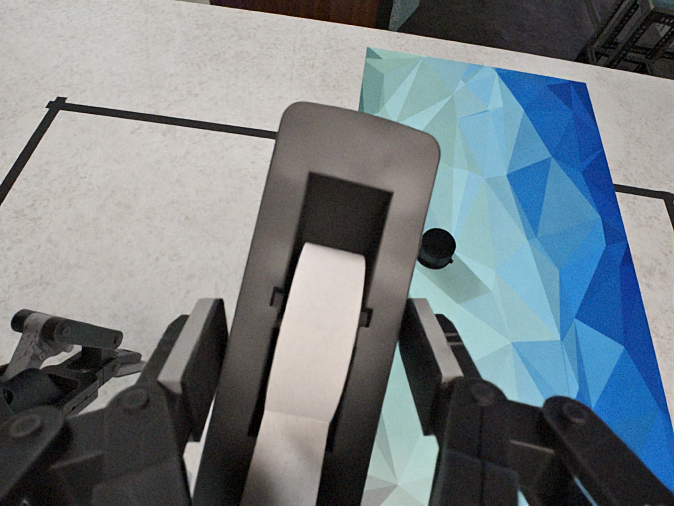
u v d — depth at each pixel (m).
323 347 0.094
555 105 0.544
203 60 0.525
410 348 0.113
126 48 0.524
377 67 0.547
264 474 0.096
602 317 0.401
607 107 0.554
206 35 0.549
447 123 0.509
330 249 0.115
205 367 0.098
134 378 0.336
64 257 0.381
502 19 2.148
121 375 0.241
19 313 0.179
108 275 0.376
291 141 0.112
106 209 0.409
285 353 0.093
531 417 0.083
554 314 0.398
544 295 0.406
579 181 0.483
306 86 0.518
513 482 0.059
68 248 0.385
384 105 0.514
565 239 0.441
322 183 0.118
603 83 0.579
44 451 0.066
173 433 0.070
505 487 0.058
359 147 0.113
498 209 0.452
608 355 0.382
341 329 0.095
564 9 2.258
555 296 0.407
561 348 0.381
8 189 0.409
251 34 0.558
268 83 0.515
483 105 0.531
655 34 2.233
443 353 0.095
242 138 0.468
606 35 1.855
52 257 0.380
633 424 0.354
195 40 0.543
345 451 0.114
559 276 0.418
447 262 0.410
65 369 0.211
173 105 0.483
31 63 0.497
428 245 0.395
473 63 0.571
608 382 0.370
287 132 0.111
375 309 0.116
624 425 0.353
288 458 0.099
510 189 0.467
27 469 0.062
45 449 0.066
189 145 0.457
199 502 0.102
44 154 0.434
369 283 0.117
